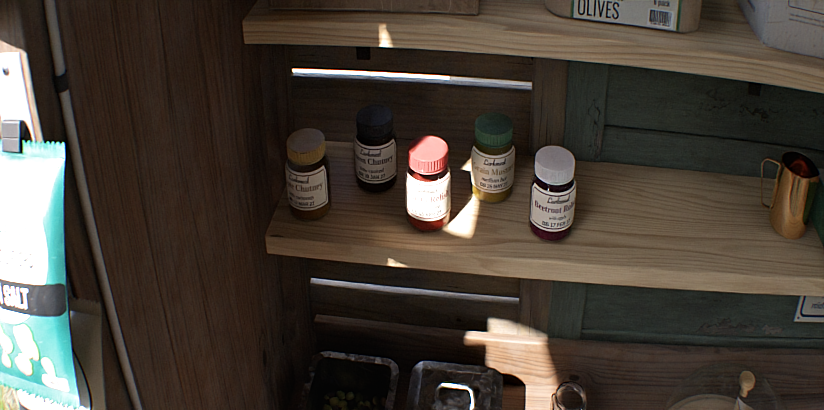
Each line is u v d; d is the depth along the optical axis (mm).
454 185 1201
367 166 1162
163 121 830
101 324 605
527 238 1095
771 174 1207
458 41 932
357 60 1303
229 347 1084
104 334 670
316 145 1099
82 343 599
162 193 838
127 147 744
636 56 900
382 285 1514
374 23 940
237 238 1105
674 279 1034
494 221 1128
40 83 540
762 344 1370
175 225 879
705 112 1181
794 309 1321
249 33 970
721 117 1179
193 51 903
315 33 957
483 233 1107
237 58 1063
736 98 1158
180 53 865
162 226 842
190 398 937
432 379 1312
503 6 975
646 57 898
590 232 1102
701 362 1360
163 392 852
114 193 720
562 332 1414
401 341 1445
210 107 973
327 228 1124
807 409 1326
